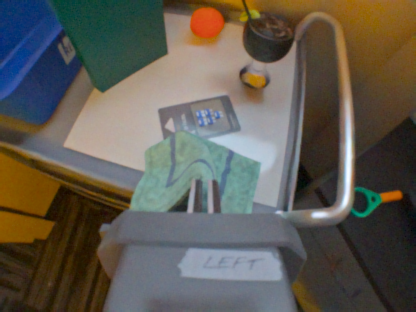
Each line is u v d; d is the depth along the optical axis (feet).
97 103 1.228
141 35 1.115
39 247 3.321
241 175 1.082
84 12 0.782
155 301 0.267
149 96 1.259
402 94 1.688
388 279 1.171
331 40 1.717
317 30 1.678
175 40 1.442
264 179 1.116
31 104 0.976
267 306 0.267
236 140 1.186
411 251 1.241
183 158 1.031
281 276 0.310
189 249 0.355
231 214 0.421
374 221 1.312
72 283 3.165
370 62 1.759
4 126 1.153
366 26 1.470
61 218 3.554
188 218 0.408
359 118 2.302
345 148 0.900
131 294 0.275
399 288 1.152
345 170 0.861
